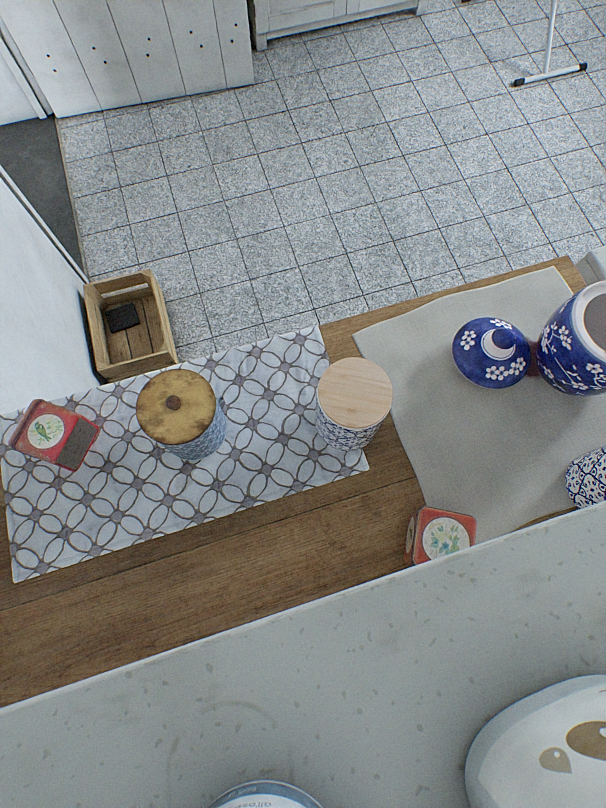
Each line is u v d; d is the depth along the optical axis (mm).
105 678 253
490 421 777
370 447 763
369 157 2056
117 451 760
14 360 1064
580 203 1977
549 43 2110
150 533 719
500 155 2060
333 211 1963
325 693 250
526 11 2355
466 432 770
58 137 2095
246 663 255
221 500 735
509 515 728
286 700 249
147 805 235
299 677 253
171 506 732
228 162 2046
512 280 862
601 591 267
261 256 1892
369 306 1820
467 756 236
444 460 756
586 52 2263
